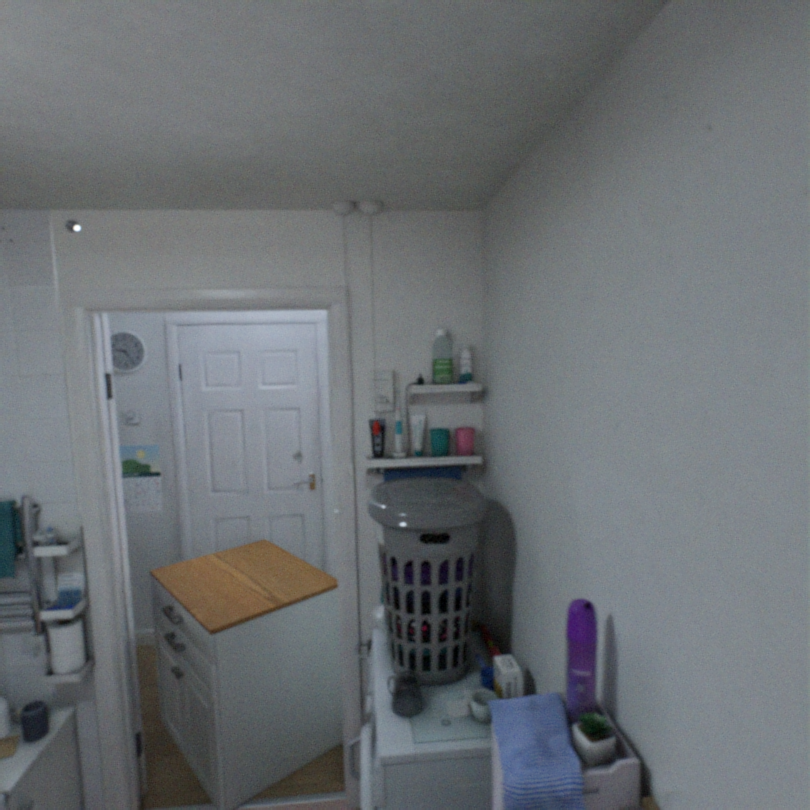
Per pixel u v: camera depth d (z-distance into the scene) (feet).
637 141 2.836
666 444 2.650
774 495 1.964
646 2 2.518
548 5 2.526
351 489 6.561
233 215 6.125
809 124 1.766
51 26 2.612
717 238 2.231
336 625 7.952
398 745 4.391
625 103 2.948
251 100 3.430
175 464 10.697
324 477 11.004
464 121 3.817
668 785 2.723
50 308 6.065
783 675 1.946
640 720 2.985
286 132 3.949
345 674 6.846
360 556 6.717
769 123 1.935
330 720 8.005
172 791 7.364
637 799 2.882
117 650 6.630
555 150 3.987
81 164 4.535
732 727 2.229
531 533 4.832
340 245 6.268
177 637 7.707
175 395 10.545
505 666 4.766
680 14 2.435
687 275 2.441
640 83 2.789
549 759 2.935
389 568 5.054
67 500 6.323
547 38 2.799
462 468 6.690
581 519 3.712
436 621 5.004
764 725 2.048
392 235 6.307
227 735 6.912
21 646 6.470
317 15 2.567
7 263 5.975
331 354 6.503
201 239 6.123
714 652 2.330
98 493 6.316
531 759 2.925
